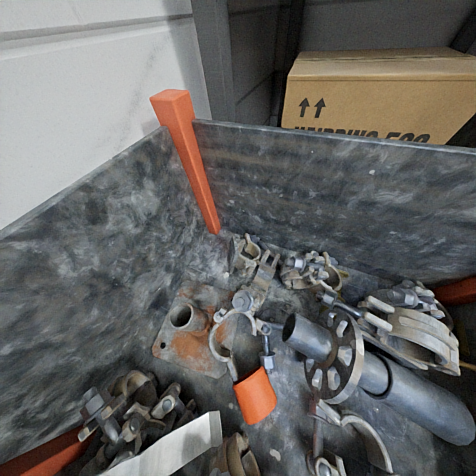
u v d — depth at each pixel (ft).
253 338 0.960
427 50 0.995
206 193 1.052
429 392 0.639
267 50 1.881
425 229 0.714
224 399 0.817
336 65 0.909
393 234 0.798
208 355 0.909
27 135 0.501
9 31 0.426
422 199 0.623
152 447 0.550
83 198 0.515
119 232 0.659
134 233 0.726
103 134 0.678
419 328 0.569
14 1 0.420
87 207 0.532
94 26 0.563
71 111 0.573
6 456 0.529
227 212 1.207
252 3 1.354
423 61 0.849
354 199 0.732
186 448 0.595
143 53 0.725
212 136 0.757
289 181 0.789
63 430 0.690
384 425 0.737
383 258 0.956
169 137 0.747
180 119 0.684
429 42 1.655
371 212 0.750
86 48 0.561
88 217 0.543
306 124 1.007
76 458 0.707
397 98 0.808
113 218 0.620
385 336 0.703
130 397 0.790
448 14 1.509
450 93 0.747
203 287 1.135
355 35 1.791
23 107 0.480
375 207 0.723
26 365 0.507
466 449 0.686
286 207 0.934
